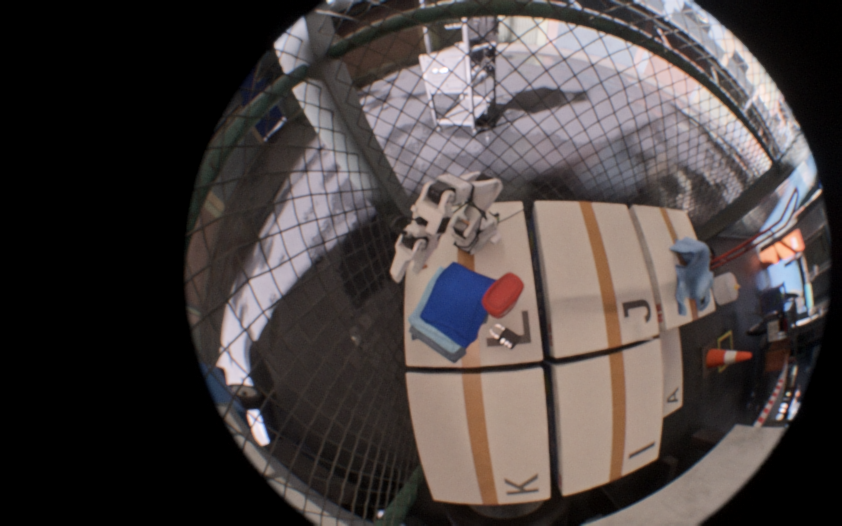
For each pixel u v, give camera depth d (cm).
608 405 40.6
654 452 32.4
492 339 46.8
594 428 38.3
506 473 33.2
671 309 50.2
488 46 101.9
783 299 52.1
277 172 13.7
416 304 49.0
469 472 32.8
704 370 92.6
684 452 66.3
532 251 70.1
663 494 15.0
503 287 34.7
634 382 42.7
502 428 38.7
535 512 34.4
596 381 43.3
